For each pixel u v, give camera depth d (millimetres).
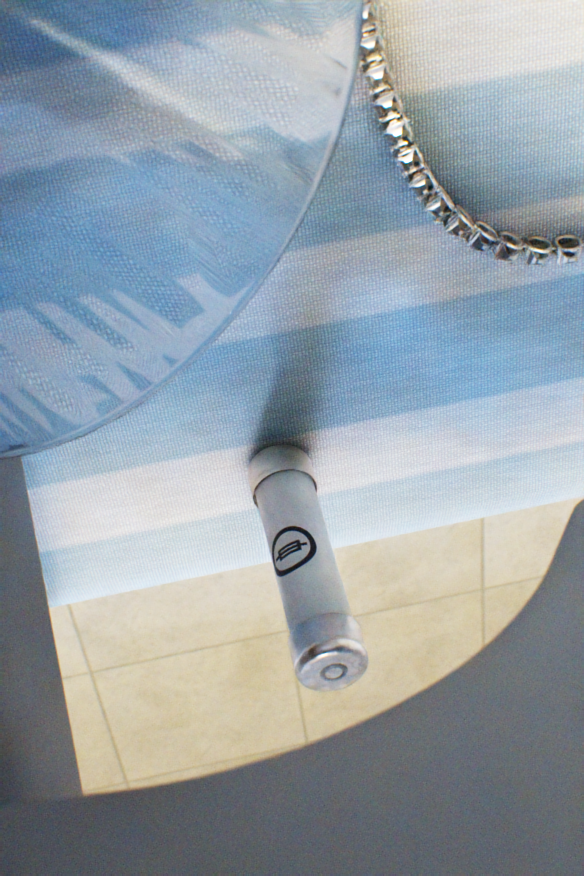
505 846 70
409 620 1638
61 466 182
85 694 1615
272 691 1679
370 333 177
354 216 164
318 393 182
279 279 169
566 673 84
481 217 168
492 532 1560
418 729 79
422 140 159
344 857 70
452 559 1578
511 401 190
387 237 167
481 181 165
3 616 141
